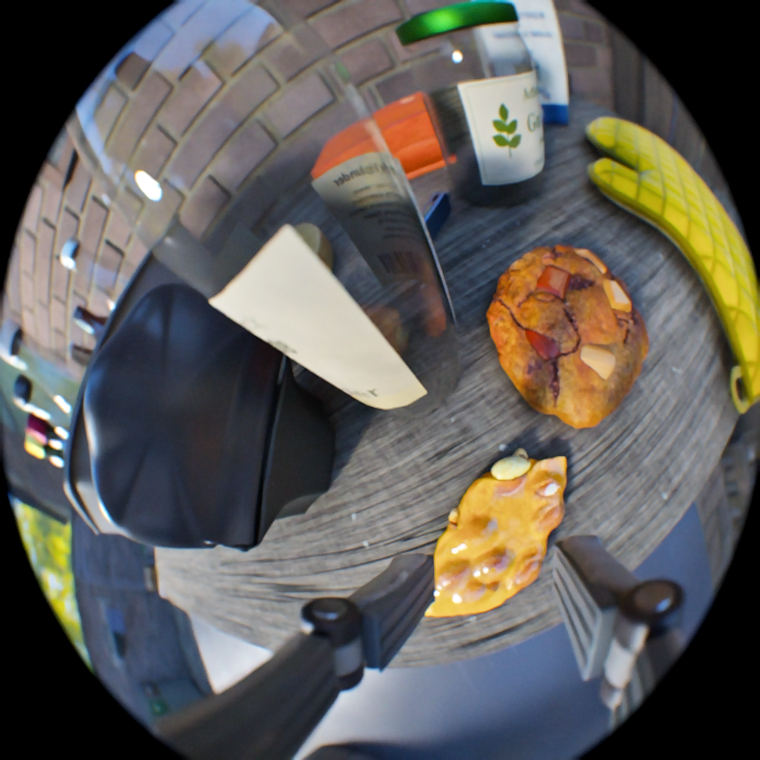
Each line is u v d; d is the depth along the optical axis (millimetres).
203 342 68
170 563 230
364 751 58
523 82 55
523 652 70
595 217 96
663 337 59
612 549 51
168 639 1254
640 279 72
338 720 84
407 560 55
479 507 86
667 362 56
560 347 76
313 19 108
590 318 69
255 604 127
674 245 54
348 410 144
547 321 80
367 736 69
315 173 190
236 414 78
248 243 68
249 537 74
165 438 50
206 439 65
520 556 70
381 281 118
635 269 75
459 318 127
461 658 65
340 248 212
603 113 102
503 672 68
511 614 65
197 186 256
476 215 146
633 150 58
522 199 131
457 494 99
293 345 53
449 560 84
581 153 112
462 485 99
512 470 83
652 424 56
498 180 116
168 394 53
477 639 66
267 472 90
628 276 78
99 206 134
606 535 56
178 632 1446
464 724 55
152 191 205
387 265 109
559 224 110
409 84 239
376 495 117
